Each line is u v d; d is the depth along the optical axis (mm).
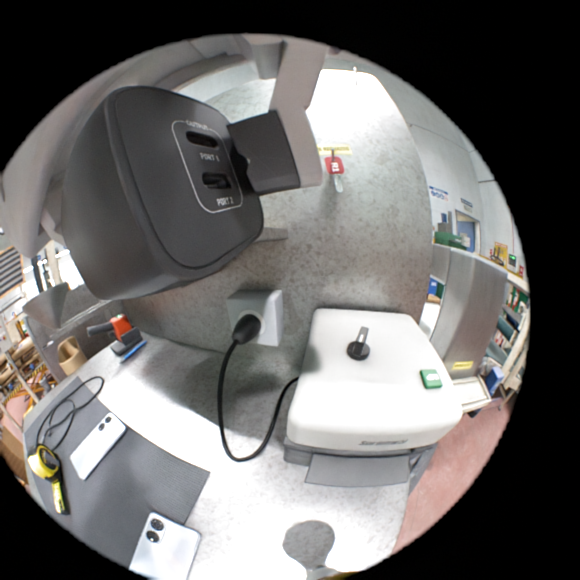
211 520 79
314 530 51
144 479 121
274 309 235
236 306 261
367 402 84
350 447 83
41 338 425
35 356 838
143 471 133
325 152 132
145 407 260
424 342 109
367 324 169
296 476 132
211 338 402
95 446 141
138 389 307
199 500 107
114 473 112
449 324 205
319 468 90
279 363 343
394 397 77
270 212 214
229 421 232
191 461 165
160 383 326
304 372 130
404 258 152
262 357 356
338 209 170
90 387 299
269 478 137
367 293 203
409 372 89
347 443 81
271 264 253
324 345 154
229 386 306
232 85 1154
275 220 217
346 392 98
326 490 101
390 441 62
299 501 97
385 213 139
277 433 201
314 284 237
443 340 227
